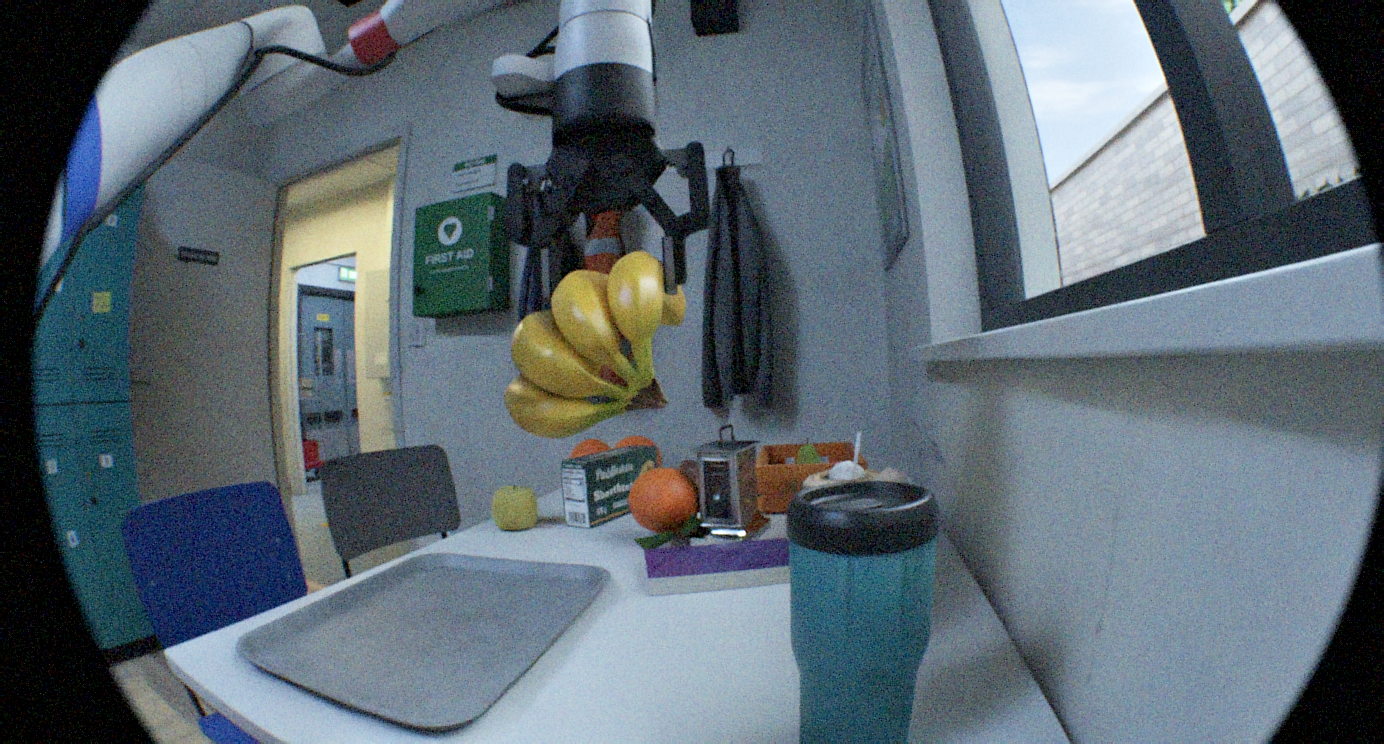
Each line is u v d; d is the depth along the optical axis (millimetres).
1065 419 378
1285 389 133
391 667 386
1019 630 449
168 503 572
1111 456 298
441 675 387
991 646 407
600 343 322
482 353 2009
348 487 1130
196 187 1742
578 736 324
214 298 1929
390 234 3778
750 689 389
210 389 1904
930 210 956
